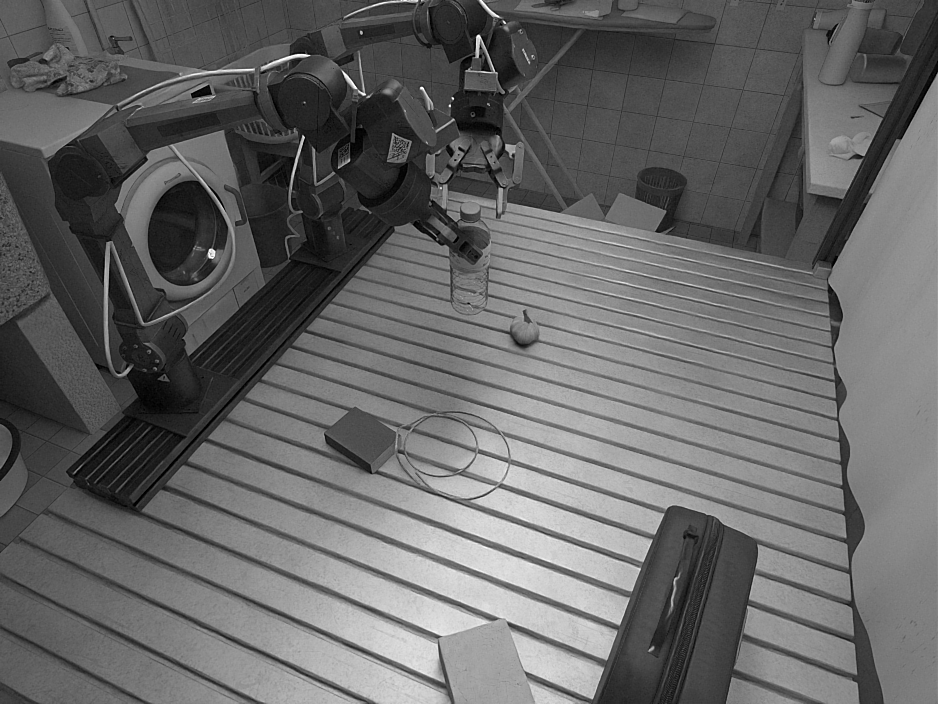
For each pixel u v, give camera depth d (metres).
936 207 0.856
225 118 0.601
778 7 2.162
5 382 1.848
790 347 1.115
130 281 0.776
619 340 1.126
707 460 0.925
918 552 0.656
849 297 1.173
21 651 0.714
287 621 0.753
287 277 1.198
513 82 0.801
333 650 0.717
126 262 0.766
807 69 1.821
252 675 0.696
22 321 1.552
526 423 0.977
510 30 0.766
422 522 0.857
